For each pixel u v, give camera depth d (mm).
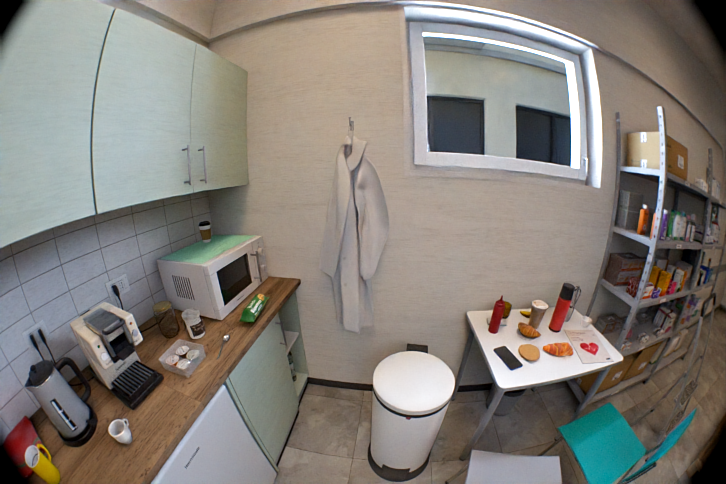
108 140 415
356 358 1485
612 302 1129
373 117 1075
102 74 318
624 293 863
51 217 264
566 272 1137
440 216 1165
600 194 976
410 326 1362
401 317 1352
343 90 1053
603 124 853
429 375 884
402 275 1278
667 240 657
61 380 231
